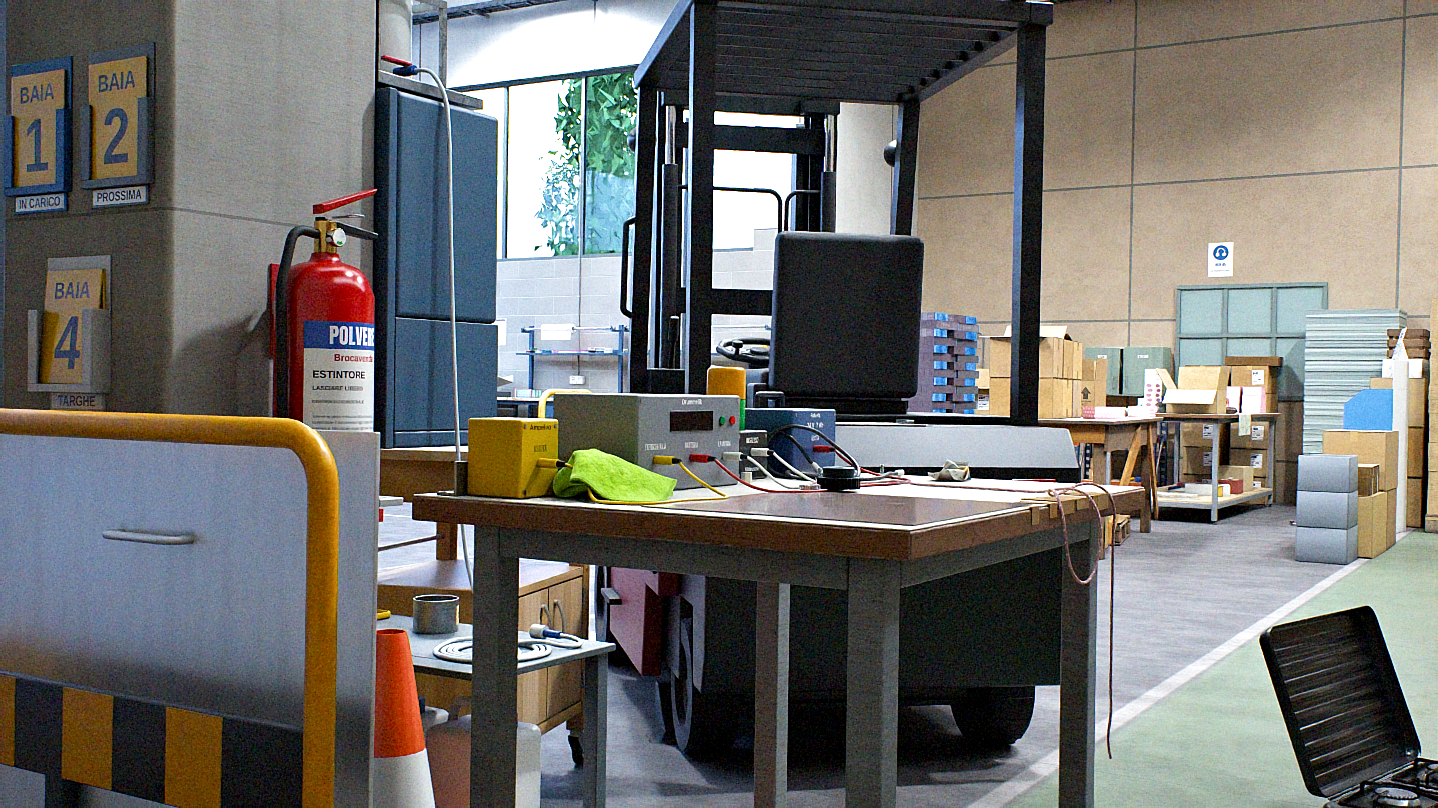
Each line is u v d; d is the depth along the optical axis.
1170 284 14.437
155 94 2.028
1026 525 1.576
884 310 4.069
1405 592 7.496
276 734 1.597
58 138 2.121
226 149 2.096
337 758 1.713
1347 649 3.628
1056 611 3.687
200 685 1.844
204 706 1.839
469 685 3.259
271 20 2.163
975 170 15.530
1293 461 13.828
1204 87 14.262
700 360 3.781
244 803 1.624
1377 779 3.429
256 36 2.139
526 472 1.594
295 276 2.077
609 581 4.926
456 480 1.614
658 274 5.384
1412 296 13.285
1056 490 1.799
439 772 2.422
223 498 1.823
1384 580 7.981
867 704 1.388
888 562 1.386
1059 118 15.039
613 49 14.873
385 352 2.346
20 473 2.050
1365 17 13.495
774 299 4.027
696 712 3.742
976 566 1.585
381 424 2.351
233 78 2.105
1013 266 4.013
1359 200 13.520
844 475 1.776
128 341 2.061
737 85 4.900
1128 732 4.252
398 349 2.368
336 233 2.113
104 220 2.089
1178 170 14.395
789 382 4.034
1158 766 3.868
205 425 1.649
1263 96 13.970
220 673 1.824
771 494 1.705
